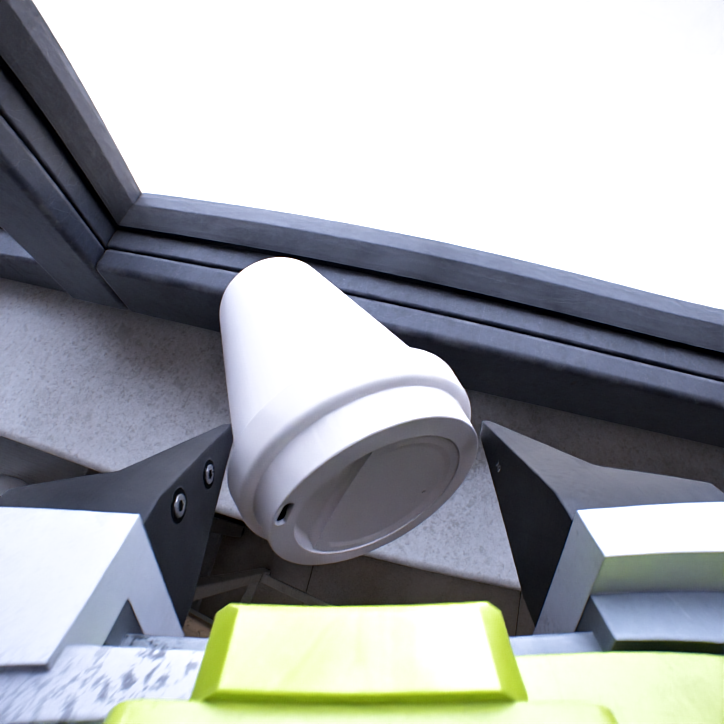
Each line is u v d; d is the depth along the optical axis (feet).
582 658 0.189
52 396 1.090
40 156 0.687
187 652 0.169
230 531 3.387
